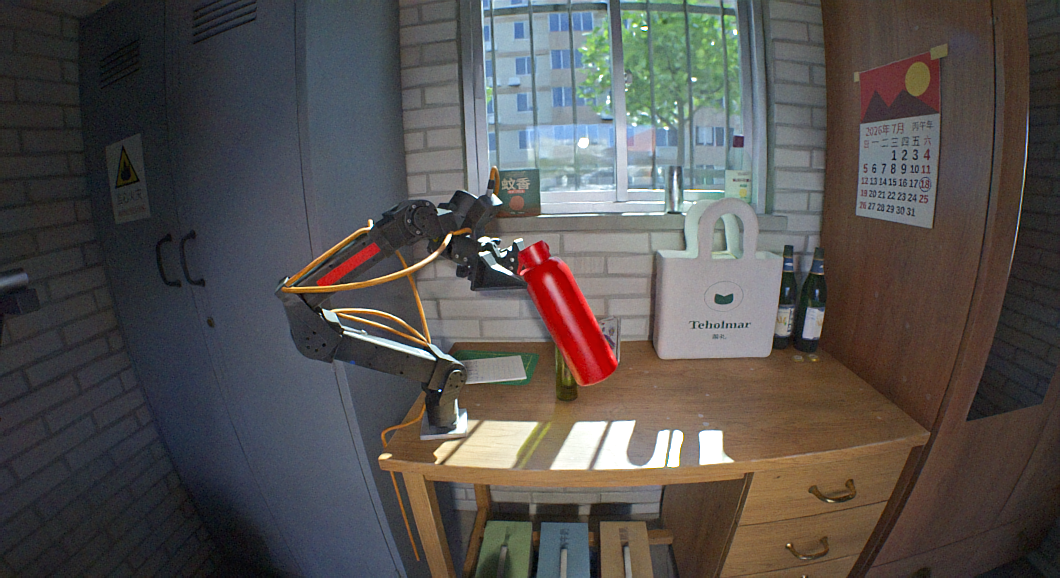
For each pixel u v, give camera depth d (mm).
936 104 522
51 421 580
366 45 779
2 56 413
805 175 974
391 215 589
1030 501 587
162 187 665
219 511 951
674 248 1072
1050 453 543
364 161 820
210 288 720
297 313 498
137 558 733
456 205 659
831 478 605
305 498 867
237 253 690
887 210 712
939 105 516
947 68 477
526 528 1027
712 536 768
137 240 709
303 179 637
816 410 688
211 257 699
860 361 824
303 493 862
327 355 550
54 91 558
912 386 637
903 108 614
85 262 706
